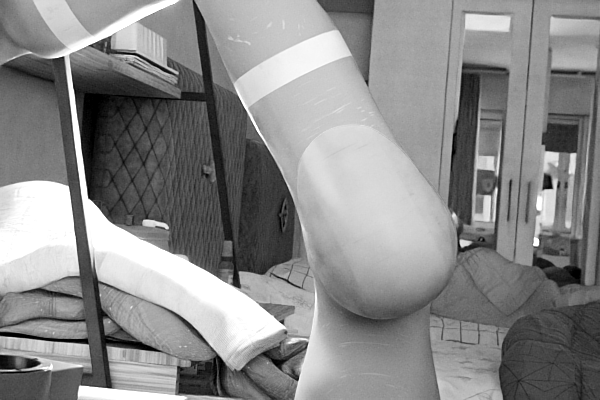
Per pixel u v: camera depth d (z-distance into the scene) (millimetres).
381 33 5214
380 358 1227
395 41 5203
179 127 2724
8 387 967
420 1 5188
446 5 5169
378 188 1142
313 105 1190
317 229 1167
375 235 1129
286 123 1198
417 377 1221
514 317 4330
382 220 1130
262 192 4012
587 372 2473
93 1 1246
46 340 1592
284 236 4531
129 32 2288
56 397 1047
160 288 1542
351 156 1160
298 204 1192
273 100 1205
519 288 4471
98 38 1298
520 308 4419
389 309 1161
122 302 1565
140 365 1567
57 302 1607
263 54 1200
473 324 4048
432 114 5167
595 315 2925
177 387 1569
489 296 4410
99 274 1576
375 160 1158
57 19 1249
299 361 1637
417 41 5186
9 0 1250
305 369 1256
